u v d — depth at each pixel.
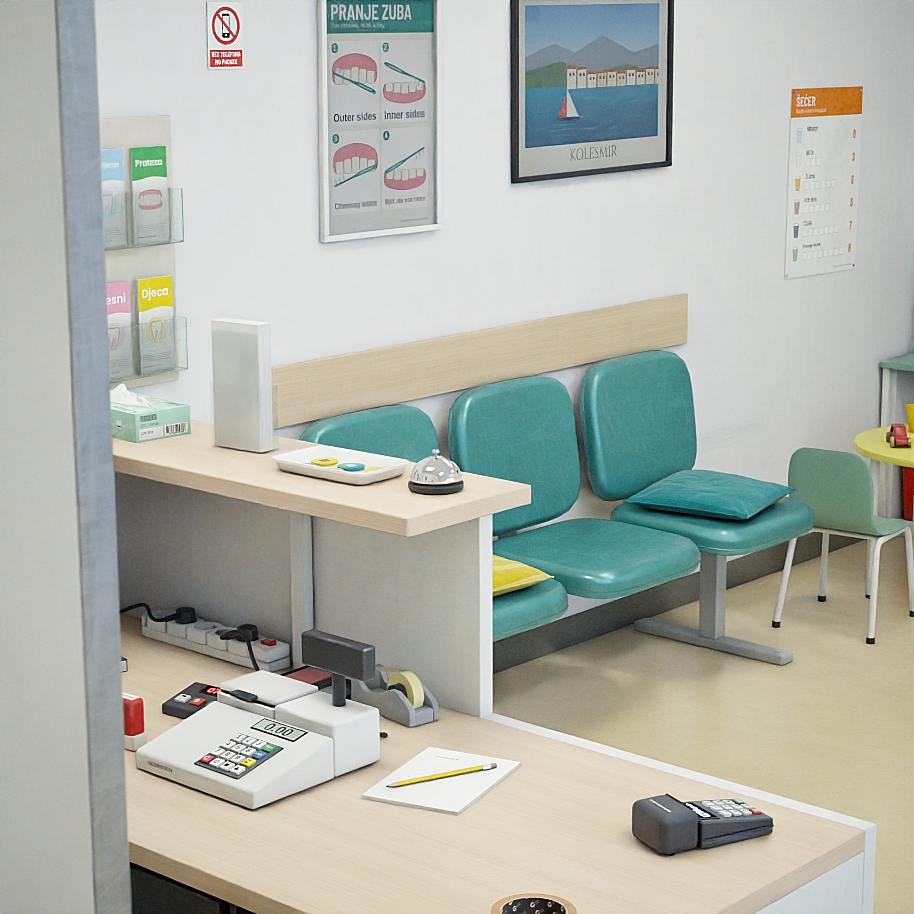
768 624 6.277
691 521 5.709
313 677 3.387
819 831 2.789
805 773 5.073
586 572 5.234
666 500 5.779
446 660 3.266
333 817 2.845
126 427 3.563
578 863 2.690
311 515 3.169
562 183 5.762
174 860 2.710
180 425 3.609
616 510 5.855
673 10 5.993
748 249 6.479
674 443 6.108
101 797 0.835
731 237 6.402
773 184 6.532
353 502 3.126
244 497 3.264
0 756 0.793
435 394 5.470
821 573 6.483
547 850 2.731
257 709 3.062
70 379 0.793
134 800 2.908
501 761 3.033
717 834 2.733
